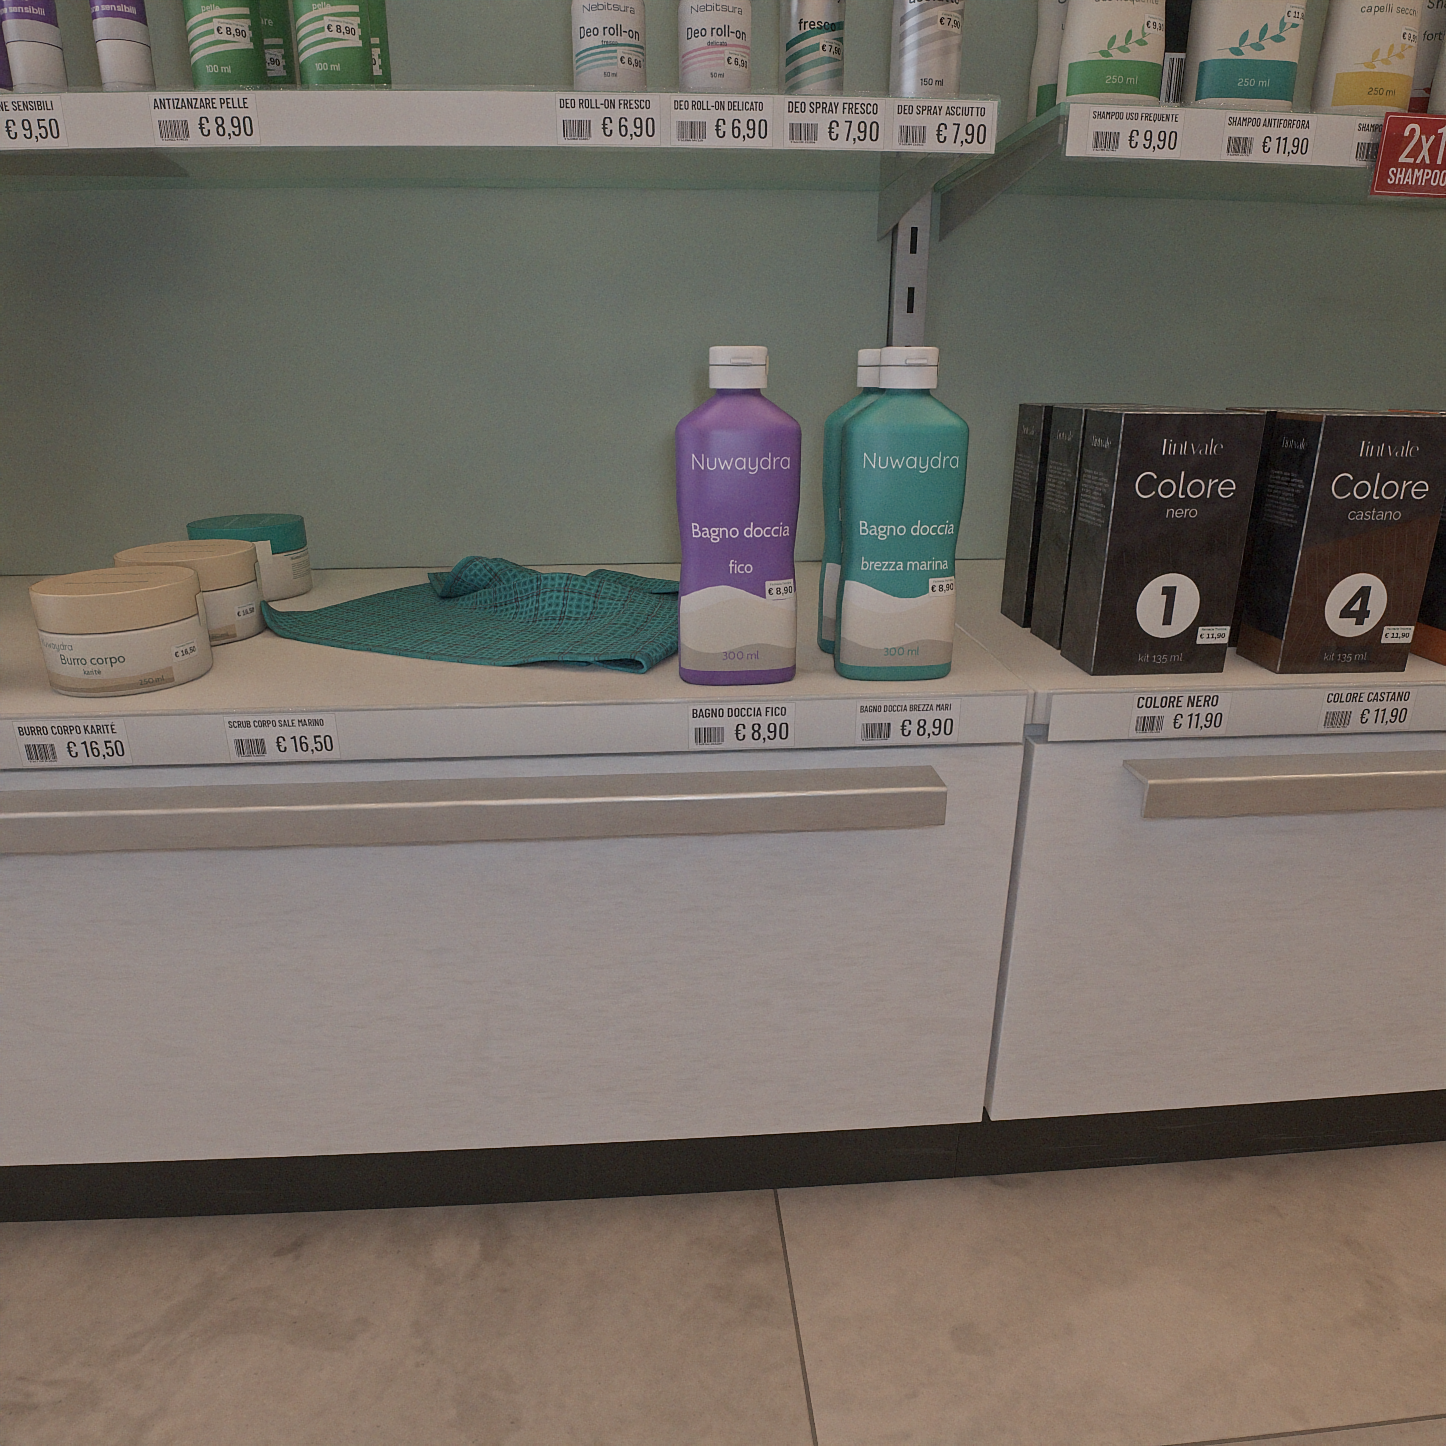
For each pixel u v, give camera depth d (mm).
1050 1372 617
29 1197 716
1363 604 603
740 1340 640
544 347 896
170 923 594
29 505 908
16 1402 592
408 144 579
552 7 807
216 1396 599
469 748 564
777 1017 648
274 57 633
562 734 565
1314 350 945
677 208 865
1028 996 657
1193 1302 663
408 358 890
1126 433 562
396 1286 677
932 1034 662
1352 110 631
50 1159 646
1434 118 607
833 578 640
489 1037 637
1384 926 660
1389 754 610
